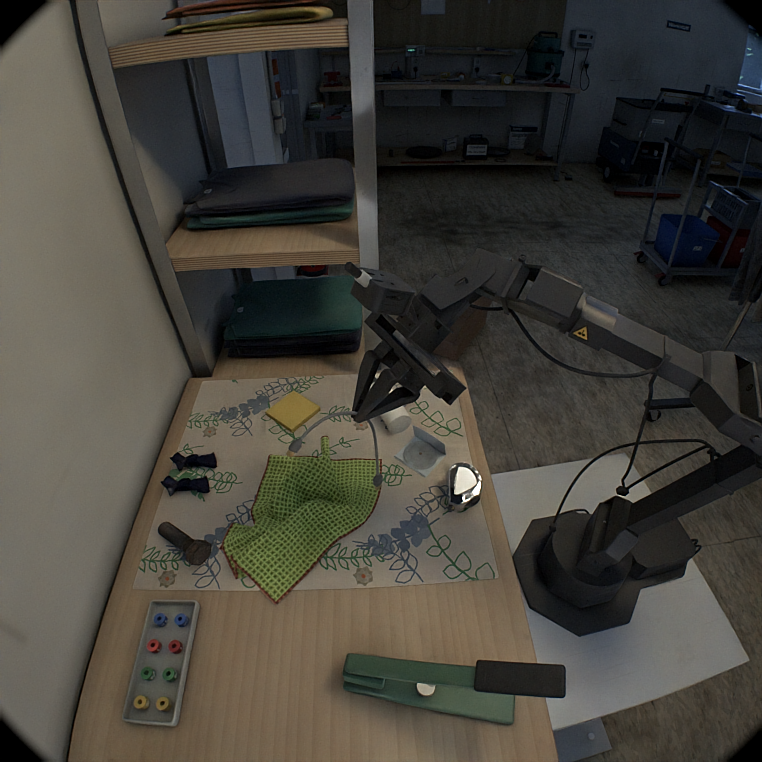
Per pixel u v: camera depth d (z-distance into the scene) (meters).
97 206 0.635
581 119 4.609
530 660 0.544
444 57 4.172
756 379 0.397
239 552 0.626
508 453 1.887
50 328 0.532
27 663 0.432
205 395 0.912
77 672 0.520
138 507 0.732
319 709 0.507
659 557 0.667
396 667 0.470
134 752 0.459
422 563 0.646
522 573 0.703
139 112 0.752
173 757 0.460
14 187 0.459
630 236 3.477
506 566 0.641
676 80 4.295
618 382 2.204
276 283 1.241
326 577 0.632
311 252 0.806
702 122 4.598
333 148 4.684
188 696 0.513
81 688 0.521
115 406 0.681
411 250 3.283
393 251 3.274
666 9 3.792
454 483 0.696
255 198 0.860
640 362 0.417
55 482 0.528
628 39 4.034
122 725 0.481
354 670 0.485
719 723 1.099
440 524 0.692
